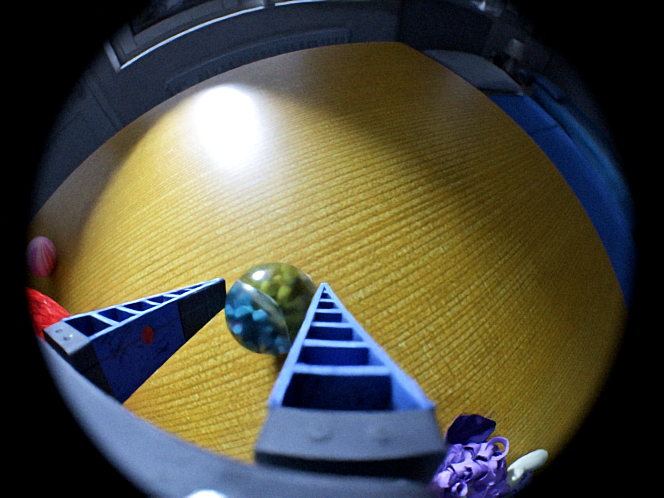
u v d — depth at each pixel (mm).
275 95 314
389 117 290
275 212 227
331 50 403
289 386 50
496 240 217
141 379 67
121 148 293
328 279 202
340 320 102
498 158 270
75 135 489
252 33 651
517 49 907
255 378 168
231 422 150
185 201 235
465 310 190
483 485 78
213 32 559
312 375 56
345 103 301
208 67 619
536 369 159
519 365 164
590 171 720
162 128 300
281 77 342
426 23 797
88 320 61
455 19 773
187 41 532
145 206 234
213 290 141
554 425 124
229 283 199
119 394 51
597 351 151
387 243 215
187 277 200
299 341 72
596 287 189
